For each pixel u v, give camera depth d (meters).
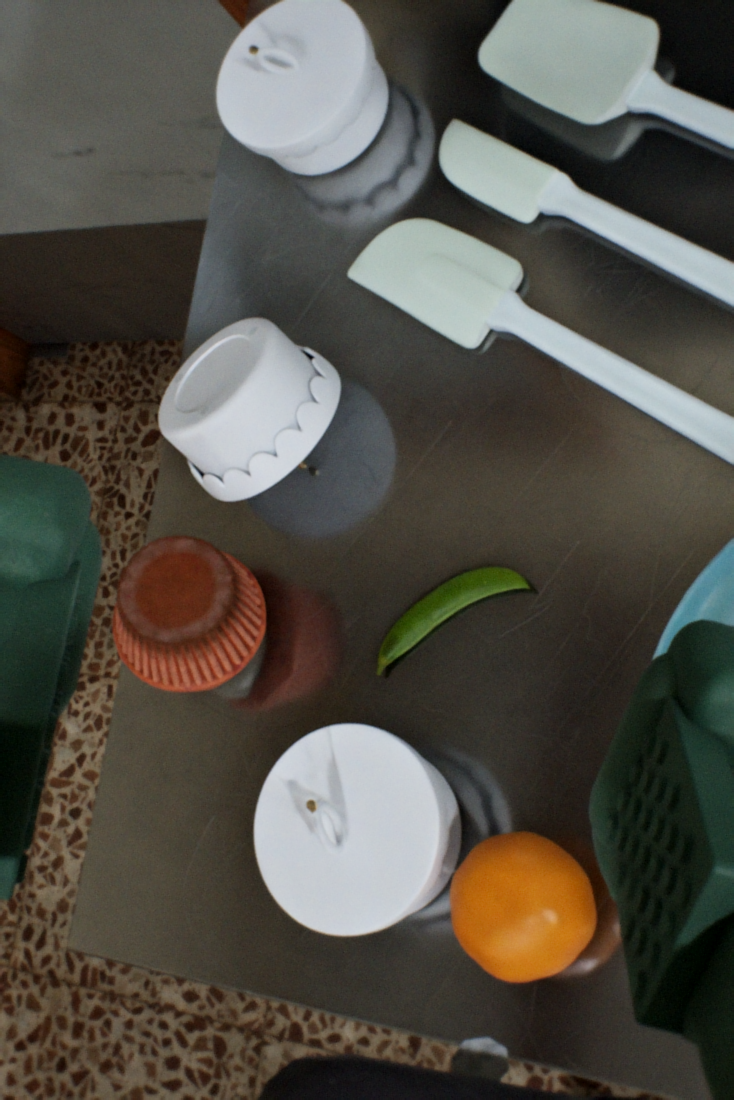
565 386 0.630
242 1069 1.584
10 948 1.775
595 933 0.560
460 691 0.615
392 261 0.683
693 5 0.652
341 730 0.585
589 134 0.659
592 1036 0.550
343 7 0.690
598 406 0.620
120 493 1.889
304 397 0.637
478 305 0.651
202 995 1.632
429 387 0.663
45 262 1.677
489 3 0.707
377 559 0.652
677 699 0.149
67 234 1.575
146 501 1.865
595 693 0.586
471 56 0.703
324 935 0.614
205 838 0.655
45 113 1.288
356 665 0.642
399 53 0.725
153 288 1.707
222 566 0.619
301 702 0.650
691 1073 0.530
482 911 0.531
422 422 0.660
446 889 0.594
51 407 1.989
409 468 0.657
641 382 0.606
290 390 0.631
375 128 0.710
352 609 0.651
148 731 0.685
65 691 0.150
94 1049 1.680
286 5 0.708
